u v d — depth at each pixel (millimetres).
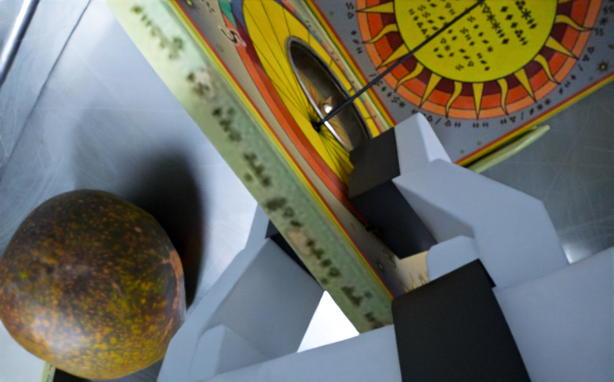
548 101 124
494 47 123
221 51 59
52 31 151
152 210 190
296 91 78
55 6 141
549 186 138
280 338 74
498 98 129
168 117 168
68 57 169
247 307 69
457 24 123
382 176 64
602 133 126
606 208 135
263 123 58
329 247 62
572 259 146
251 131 58
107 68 166
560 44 116
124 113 173
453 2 121
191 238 191
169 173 179
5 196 217
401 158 64
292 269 76
